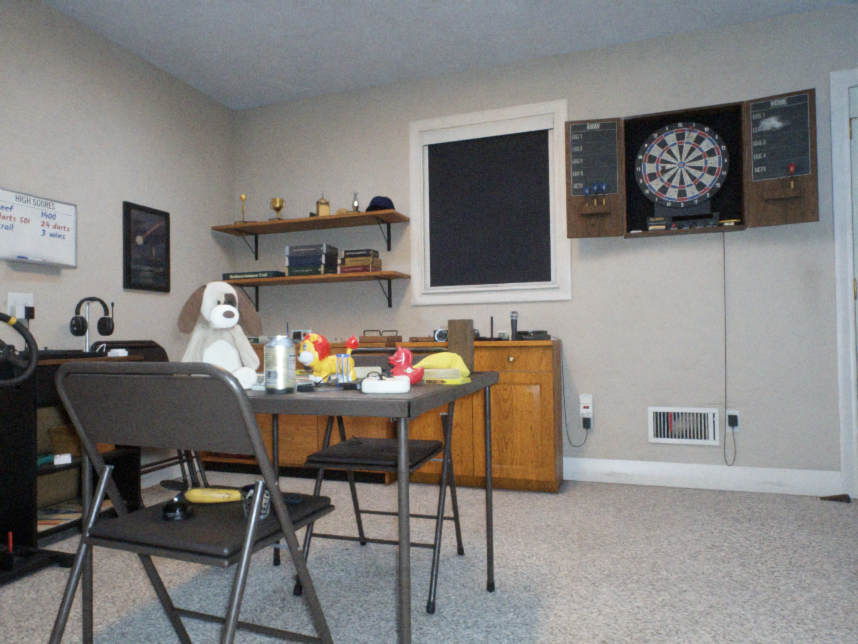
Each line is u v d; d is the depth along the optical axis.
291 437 3.389
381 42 3.171
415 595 1.840
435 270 3.600
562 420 3.305
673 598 1.792
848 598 1.773
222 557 1.033
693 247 3.091
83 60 2.944
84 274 2.923
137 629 1.651
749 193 2.916
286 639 1.583
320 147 3.845
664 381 3.130
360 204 3.743
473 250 3.521
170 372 1.019
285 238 3.925
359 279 3.621
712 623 1.634
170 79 3.509
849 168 2.853
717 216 3.019
